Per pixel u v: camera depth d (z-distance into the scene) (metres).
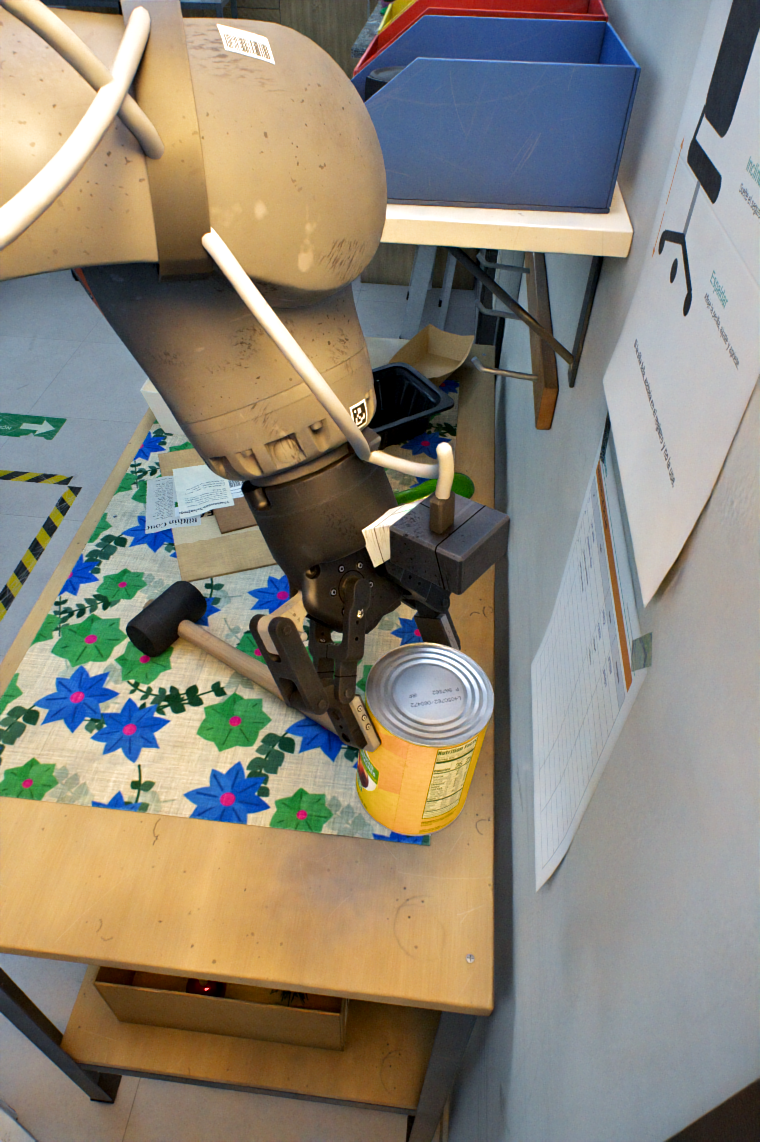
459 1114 1.074
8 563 2.192
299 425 0.357
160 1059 1.123
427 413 1.225
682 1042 0.298
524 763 0.769
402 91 0.476
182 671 0.936
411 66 0.467
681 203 0.400
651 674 0.380
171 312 0.325
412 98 0.478
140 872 0.762
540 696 0.680
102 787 0.825
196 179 0.259
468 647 0.972
